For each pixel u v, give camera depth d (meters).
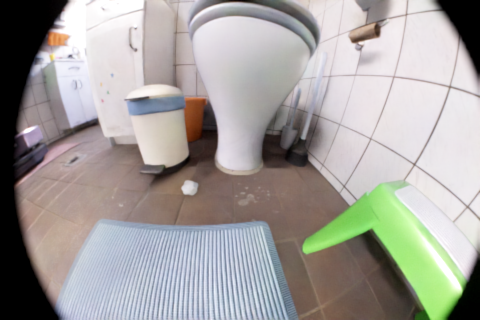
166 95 0.267
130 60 0.281
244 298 0.143
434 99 0.090
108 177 0.286
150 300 0.102
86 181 0.232
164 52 0.425
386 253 0.195
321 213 0.328
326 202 0.372
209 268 0.176
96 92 0.282
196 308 0.117
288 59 0.173
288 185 0.428
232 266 0.187
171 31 0.412
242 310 0.127
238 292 0.150
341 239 0.147
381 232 0.093
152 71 0.385
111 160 0.367
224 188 0.370
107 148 0.442
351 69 0.313
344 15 0.253
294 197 0.378
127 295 0.090
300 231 0.273
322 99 0.502
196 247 0.203
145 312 0.084
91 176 0.259
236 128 0.329
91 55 0.182
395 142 0.207
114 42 0.208
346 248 0.229
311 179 0.483
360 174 0.327
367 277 0.160
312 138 0.604
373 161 0.279
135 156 0.430
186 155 0.437
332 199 0.388
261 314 0.124
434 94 0.087
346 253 0.218
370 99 0.268
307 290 0.159
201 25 0.145
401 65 0.144
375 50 0.202
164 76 0.492
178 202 0.291
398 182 0.134
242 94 0.235
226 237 0.235
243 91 0.228
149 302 0.099
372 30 0.143
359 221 0.125
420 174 0.141
